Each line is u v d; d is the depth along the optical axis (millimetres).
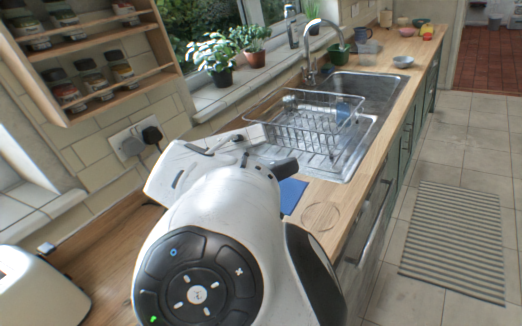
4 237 621
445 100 3233
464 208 1928
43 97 606
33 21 577
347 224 792
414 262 1630
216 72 1176
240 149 364
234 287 167
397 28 2533
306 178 962
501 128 2694
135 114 849
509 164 2269
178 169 292
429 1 3019
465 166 2285
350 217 811
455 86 3516
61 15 616
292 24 1569
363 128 1206
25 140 648
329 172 976
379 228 1407
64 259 740
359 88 1754
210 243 164
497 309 1401
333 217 816
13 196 733
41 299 539
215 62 1167
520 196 1988
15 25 563
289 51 1616
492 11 5625
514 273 1543
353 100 1789
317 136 1064
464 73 3829
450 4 2959
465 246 1692
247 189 227
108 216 820
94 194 787
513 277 1526
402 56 1774
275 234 207
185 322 163
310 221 809
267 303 169
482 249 1668
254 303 164
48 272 556
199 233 166
